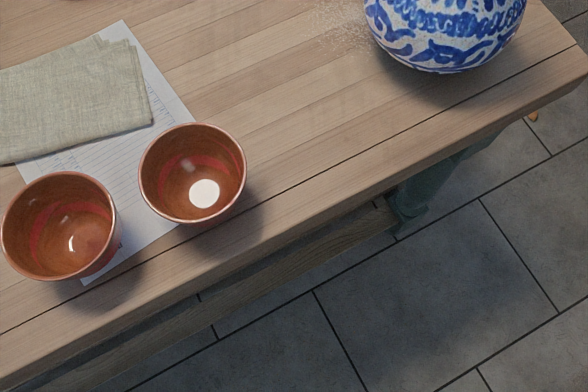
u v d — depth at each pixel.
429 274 1.461
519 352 1.386
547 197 1.552
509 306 1.431
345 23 0.673
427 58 0.555
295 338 1.391
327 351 1.380
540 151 1.609
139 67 0.639
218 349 1.379
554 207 1.541
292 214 0.575
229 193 0.565
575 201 1.549
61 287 0.542
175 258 0.555
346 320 1.411
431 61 0.557
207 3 0.682
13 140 0.589
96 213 0.554
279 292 1.437
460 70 0.573
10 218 0.488
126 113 0.607
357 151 0.605
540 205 1.542
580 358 1.382
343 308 1.423
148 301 0.539
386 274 1.459
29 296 0.538
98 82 0.624
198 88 0.633
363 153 0.604
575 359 1.381
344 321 1.410
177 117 0.617
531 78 0.645
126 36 0.660
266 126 0.615
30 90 0.618
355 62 0.651
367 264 1.469
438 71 0.575
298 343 1.387
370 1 0.571
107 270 0.548
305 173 0.593
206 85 0.635
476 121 0.622
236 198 0.493
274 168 0.595
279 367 1.364
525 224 1.520
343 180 0.591
